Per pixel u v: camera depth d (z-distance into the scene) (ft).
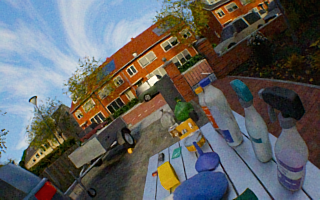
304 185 0.426
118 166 9.462
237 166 1.199
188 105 9.304
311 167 0.468
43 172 8.791
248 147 1.303
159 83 12.437
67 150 13.391
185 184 1.355
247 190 0.799
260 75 7.136
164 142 8.638
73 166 12.602
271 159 0.945
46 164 10.051
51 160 10.888
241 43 11.570
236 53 11.870
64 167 11.429
